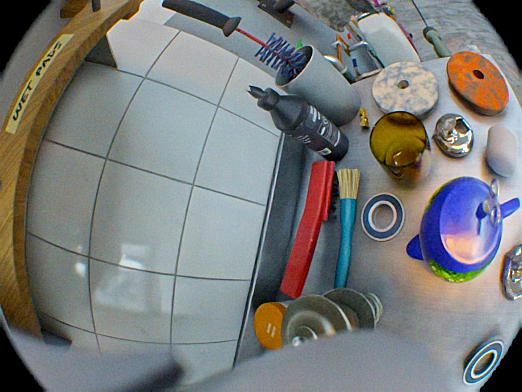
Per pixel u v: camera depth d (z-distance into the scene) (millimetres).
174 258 259
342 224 262
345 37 704
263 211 357
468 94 95
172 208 260
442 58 132
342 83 260
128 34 177
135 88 212
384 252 215
